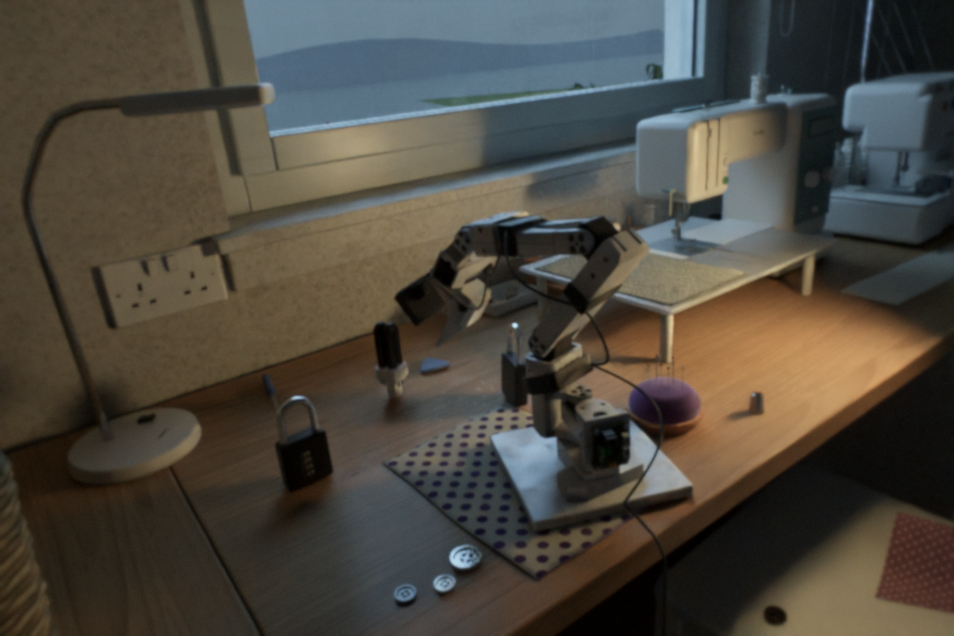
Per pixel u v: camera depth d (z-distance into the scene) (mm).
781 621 826
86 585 573
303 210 1031
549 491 618
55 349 837
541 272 1009
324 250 1008
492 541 578
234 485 696
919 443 1311
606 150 1359
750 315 1001
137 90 820
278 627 510
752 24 1568
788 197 1117
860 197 1279
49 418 853
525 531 587
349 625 506
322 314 1045
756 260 975
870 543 944
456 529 600
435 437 747
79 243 824
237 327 969
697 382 819
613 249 532
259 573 568
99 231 834
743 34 1592
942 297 1002
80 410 872
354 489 671
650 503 602
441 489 655
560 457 663
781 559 930
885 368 811
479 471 679
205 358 953
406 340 1025
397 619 508
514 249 599
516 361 777
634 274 959
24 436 841
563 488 606
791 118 1072
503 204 1190
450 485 660
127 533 635
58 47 763
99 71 792
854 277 1115
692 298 853
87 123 798
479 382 870
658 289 890
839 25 1713
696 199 983
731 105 1087
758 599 868
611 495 604
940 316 939
